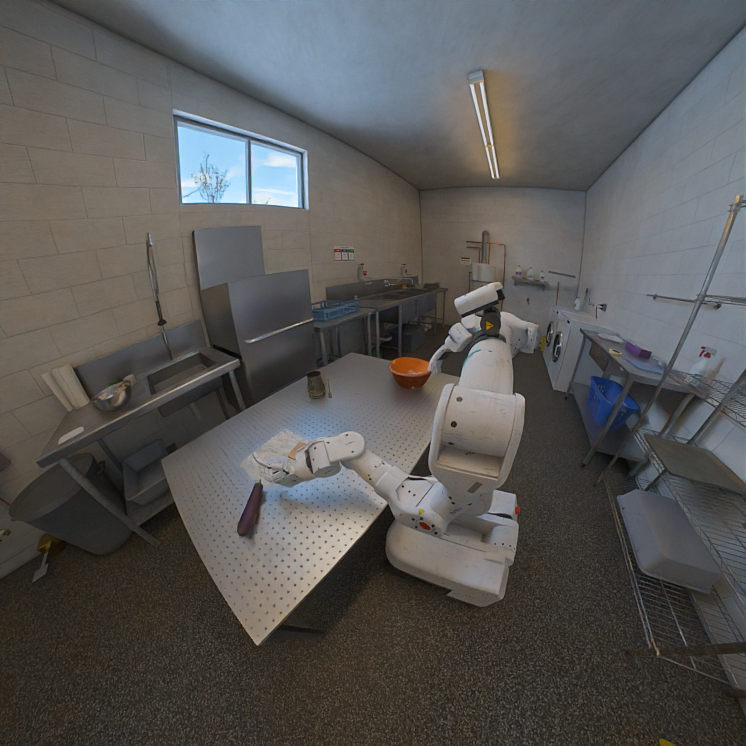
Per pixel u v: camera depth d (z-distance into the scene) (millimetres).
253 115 1102
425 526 410
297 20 496
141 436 1155
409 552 696
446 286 4758
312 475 568
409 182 3584
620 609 407
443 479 340
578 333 1888
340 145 2013
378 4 446
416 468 1553
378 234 3230
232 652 447
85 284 688
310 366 1773
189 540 895
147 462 1104
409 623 615
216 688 325
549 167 1924
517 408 274
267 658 454
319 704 335
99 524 623
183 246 1175
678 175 605
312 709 320
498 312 460
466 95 1080
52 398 616
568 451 1410
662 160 695
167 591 596
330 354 2731
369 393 1213
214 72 688
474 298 411
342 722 291
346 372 1453
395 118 1536
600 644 339
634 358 1008
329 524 552
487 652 448
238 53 612
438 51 707
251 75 797
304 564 431
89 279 700
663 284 910
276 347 1459
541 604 555
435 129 1687
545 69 655
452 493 344
